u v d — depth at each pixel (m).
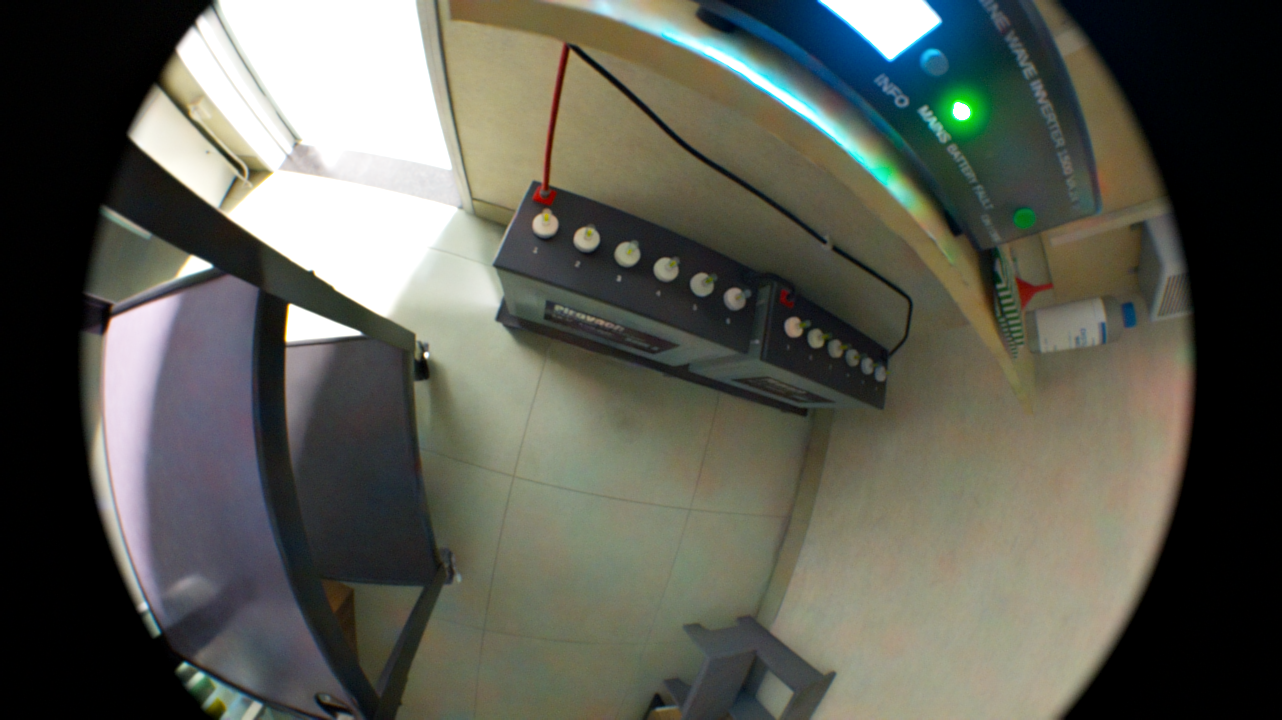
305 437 0.527
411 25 0.824
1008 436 0.488
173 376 0.125
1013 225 0.118
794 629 0.892
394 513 0.589
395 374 0.631
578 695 0.814
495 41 0.320
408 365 0.648
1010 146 0.075
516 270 0.494
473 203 0.829
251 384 0.179
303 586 0.176
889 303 0.776
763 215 0.637
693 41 0.100
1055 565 0.226
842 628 0.724
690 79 0.116
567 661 0.830
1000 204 0.112
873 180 0.135
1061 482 0.297
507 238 0.493
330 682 0.148
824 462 1.127
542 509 0.888
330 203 0.731
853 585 0.780
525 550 0.854
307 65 0.457
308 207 0.697
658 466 1.015
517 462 0.883
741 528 1.092
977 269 0.193
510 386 0.900
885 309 0.816
